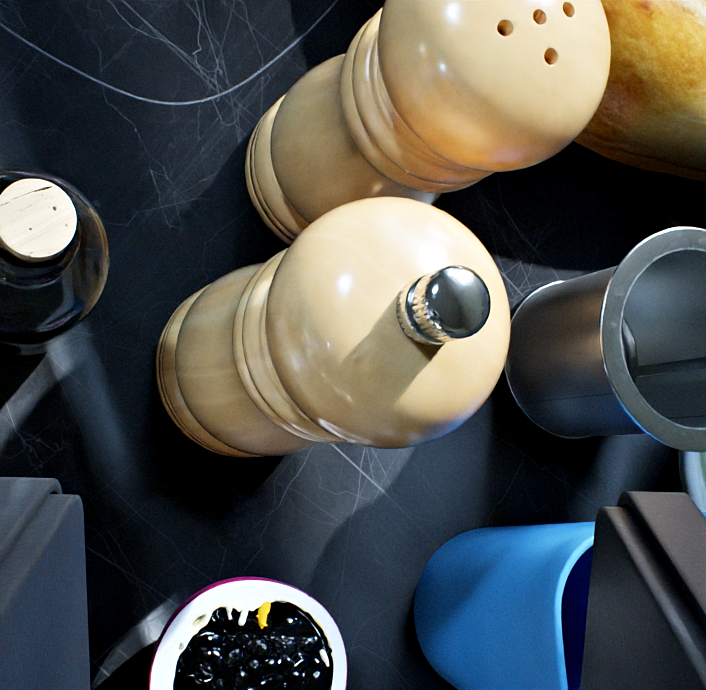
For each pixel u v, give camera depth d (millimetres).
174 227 326
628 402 295
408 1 227
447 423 216
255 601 295
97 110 321
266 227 336
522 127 228
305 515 332
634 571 83
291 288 210
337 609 332
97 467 311
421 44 224
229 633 293
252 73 339
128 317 318
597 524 95
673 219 391
